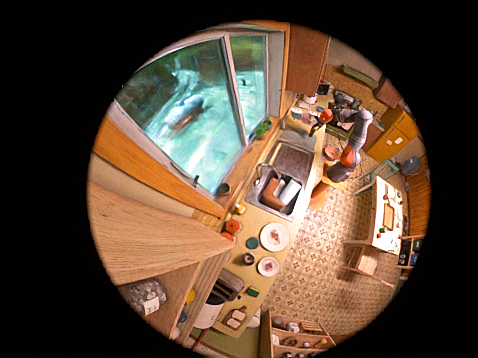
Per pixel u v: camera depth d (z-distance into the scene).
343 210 1.855
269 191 1.185
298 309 1.295
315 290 1.403
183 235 0.251
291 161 1.206
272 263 0.865
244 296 0.767
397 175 2.035
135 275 0.063
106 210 0.087
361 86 1.342
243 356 0.466
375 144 1.855
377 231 0.996
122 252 0.065
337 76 1.479
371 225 1.133
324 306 1.256
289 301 1.372
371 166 2.164
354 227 1.721
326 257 1.596
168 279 0.203
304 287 1.446
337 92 1.782
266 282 0.811
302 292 1.415
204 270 0.448
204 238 0.334
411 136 0.991
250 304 0.735
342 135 2.271
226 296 0.637
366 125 0.591
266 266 0.857
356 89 1.480
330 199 1.947
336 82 1.622
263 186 1.174
